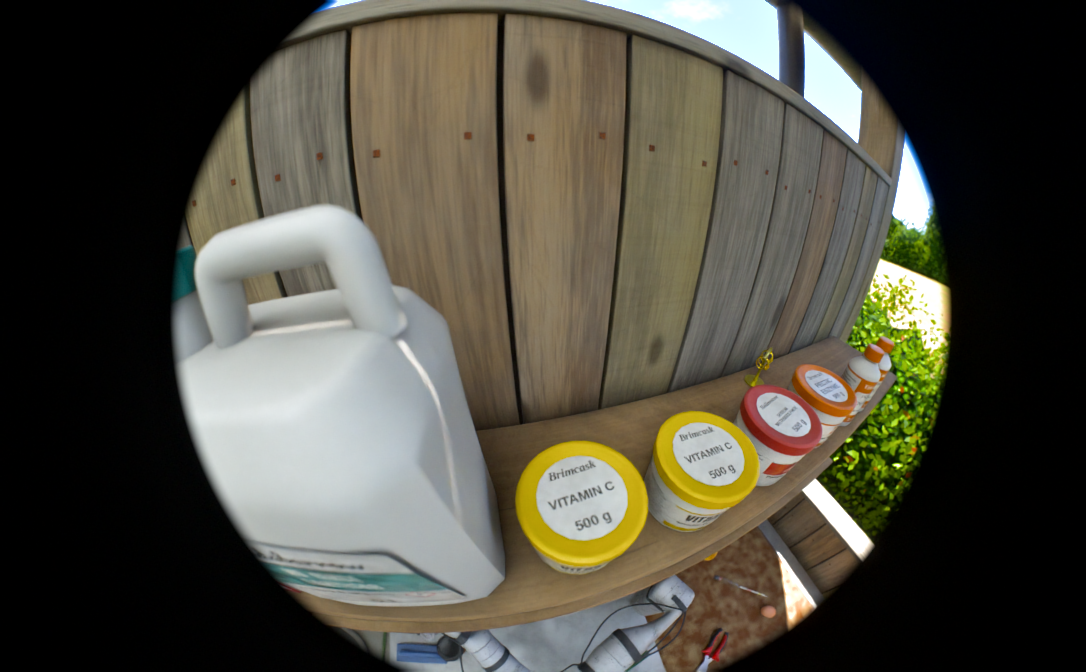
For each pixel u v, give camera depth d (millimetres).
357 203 189
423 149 180
